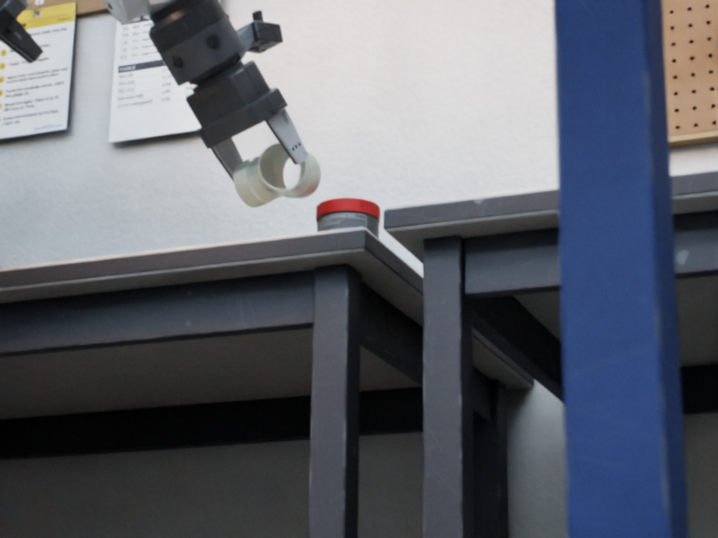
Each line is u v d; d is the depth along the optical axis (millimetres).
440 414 1559
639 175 401
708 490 2111
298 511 2313
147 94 2603
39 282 1797
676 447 391
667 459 380
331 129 2478
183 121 2562
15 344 1834
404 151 2421
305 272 1726
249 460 2364
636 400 385
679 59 2281
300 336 1988
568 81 416
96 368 2155
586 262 400
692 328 1932
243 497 2350
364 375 2177
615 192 402
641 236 396
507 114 2377
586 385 390
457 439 1545
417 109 2434
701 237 1526
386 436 2297
